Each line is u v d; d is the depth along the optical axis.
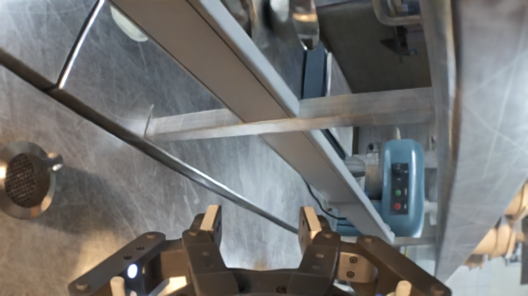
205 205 0.649
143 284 0.133
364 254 0.142
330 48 4.638
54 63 0.387
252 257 0.786
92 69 0.442
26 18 0.346
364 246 0.143
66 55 0.403
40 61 0.369
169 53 0.334
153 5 0.271
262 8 0.894
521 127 0.053
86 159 0.431
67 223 0.397
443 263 0.271
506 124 0.054
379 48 4.473
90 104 0.439
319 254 0.127
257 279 0.121
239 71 0.348
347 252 0.148
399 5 3.967
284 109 0.406
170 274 0.151
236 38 0.307
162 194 0.554
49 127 0.382
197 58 0.337
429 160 3.152
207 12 0.274
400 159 1.524
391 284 0.122
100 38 0.452
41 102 0.372
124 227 0.480
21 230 0.338
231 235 0.718
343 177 0.594
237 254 0.733
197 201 0.630
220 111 0.485
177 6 0.269
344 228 1.556
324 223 0.181
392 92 0.371
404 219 1.413
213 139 0.682
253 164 0.811
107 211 0.456
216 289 0.100
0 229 0.313
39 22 0.363
